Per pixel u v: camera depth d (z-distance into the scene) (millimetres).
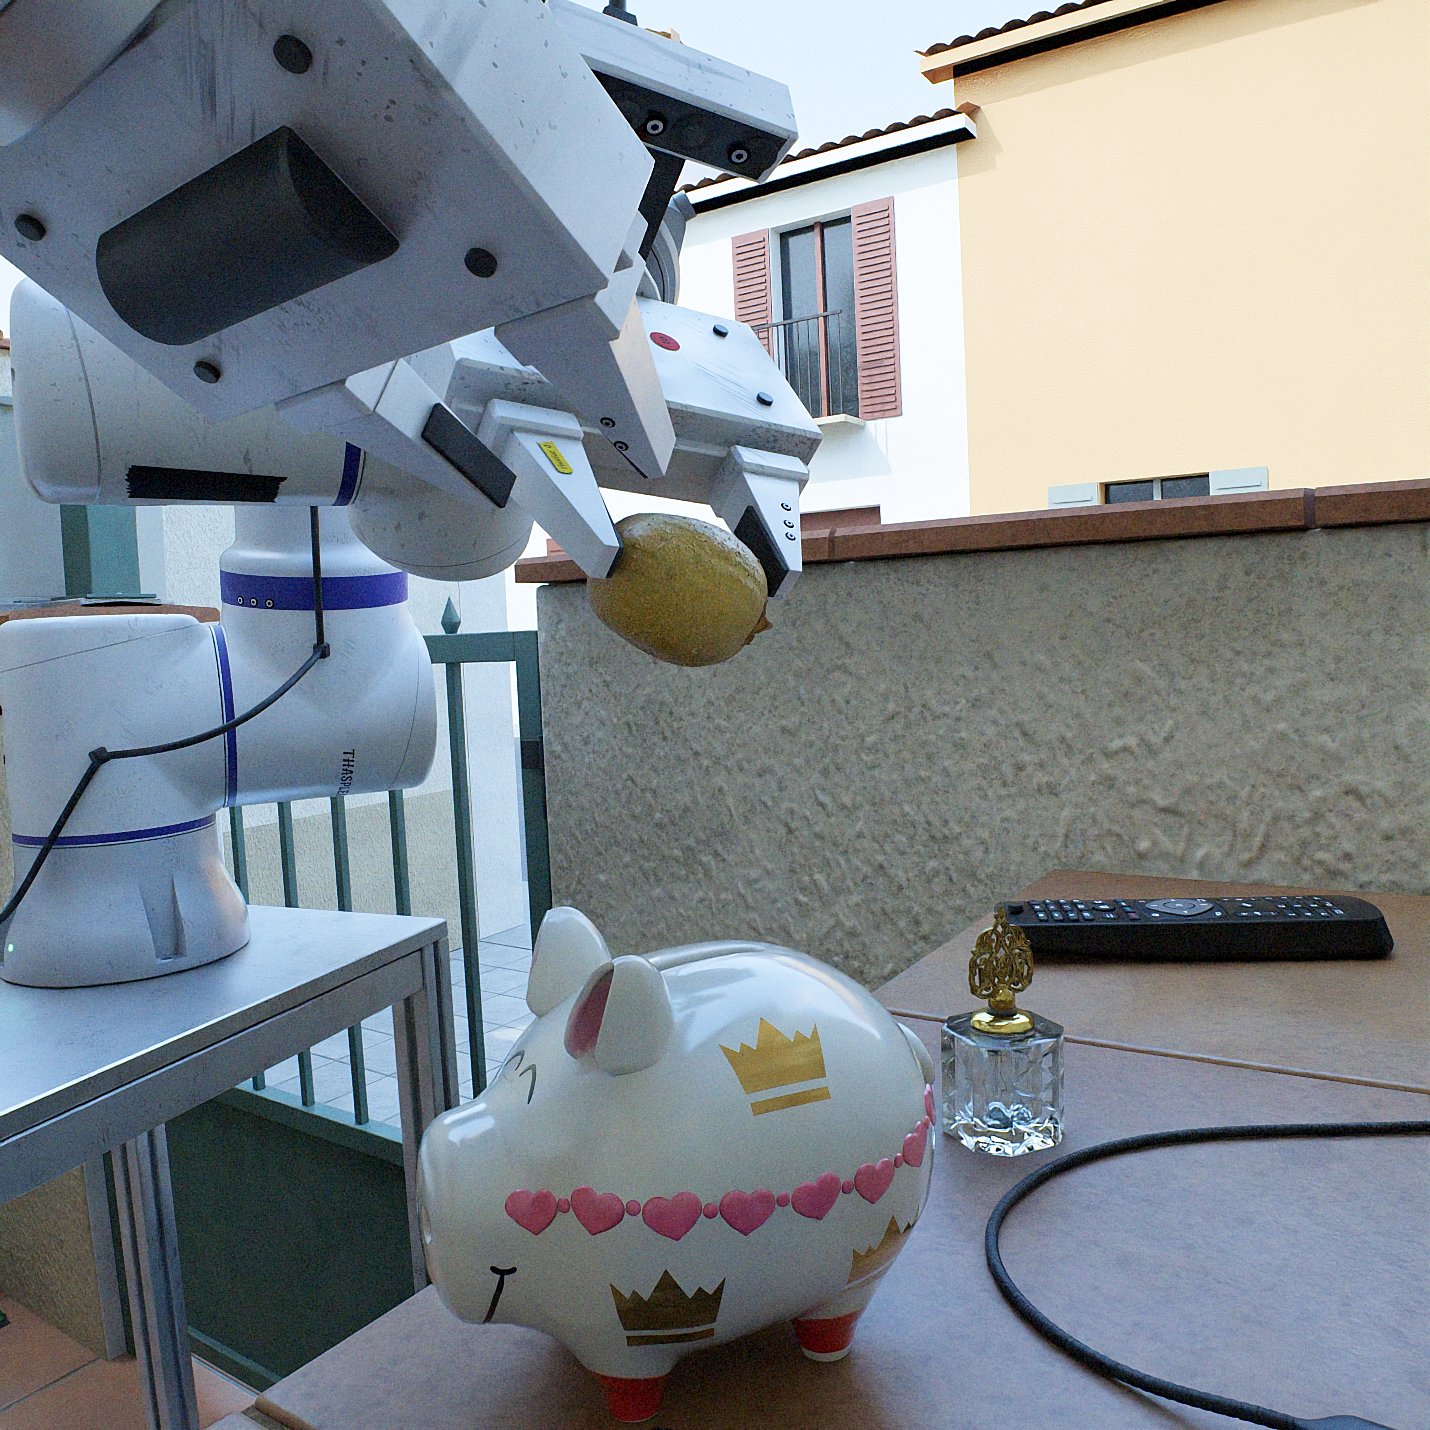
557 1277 227
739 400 382
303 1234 1405
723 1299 224
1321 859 687
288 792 961
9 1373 1593
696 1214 219
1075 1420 233
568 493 317
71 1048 712
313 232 195
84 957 843
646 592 320
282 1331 1453
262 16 171
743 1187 223
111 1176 1615
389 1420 242
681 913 961
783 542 349
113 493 485
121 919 858
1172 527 694
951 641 809
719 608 320
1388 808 664
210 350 255
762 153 377
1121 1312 270
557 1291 227
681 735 945
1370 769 668
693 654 331
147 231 214
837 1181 230
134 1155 1144
